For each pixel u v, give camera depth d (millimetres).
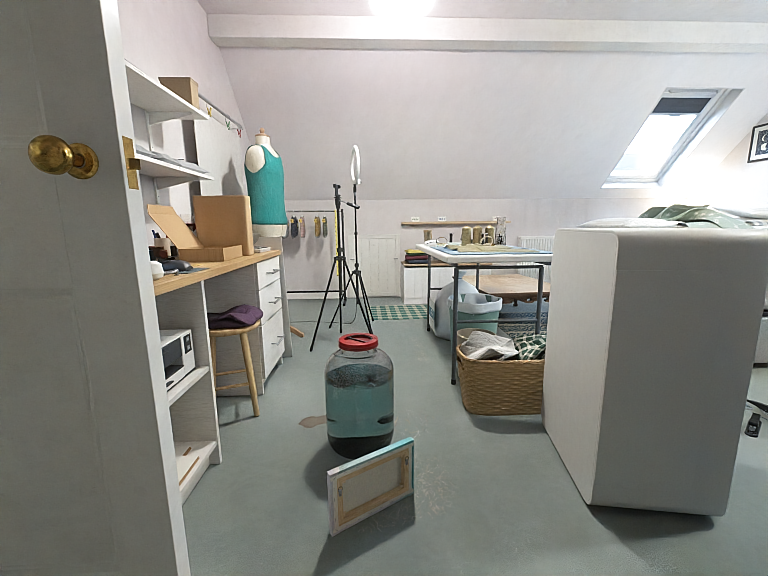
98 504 661
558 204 4339
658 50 2951
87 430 634
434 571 922
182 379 1155
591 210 4372
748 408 1669
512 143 3679
